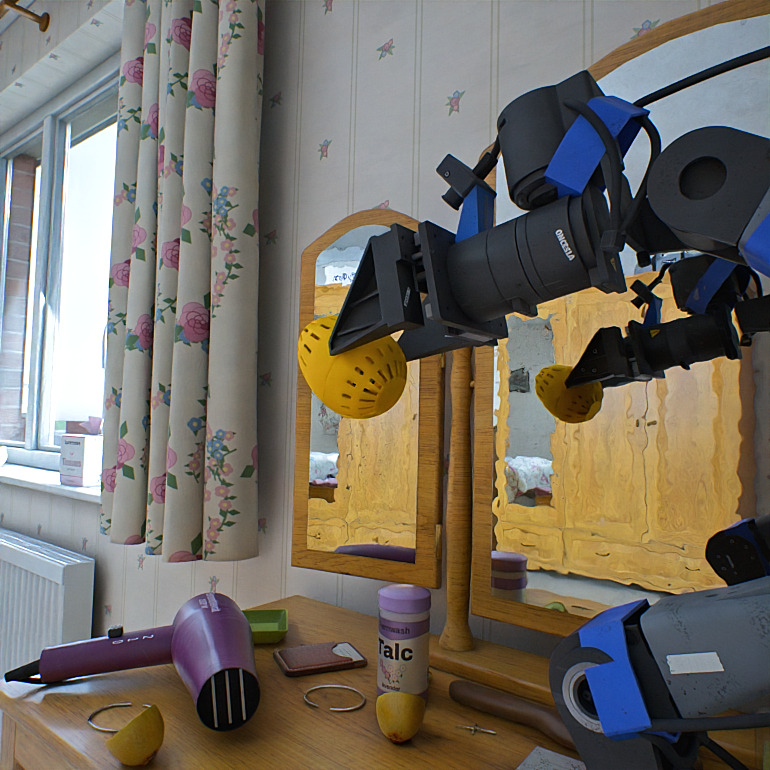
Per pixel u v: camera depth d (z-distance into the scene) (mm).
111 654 624
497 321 472
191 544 967
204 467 993
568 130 378
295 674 663
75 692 614
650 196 348
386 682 598
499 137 422
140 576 1311
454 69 875
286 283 1073
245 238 999
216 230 998
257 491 1015
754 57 353
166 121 1055
